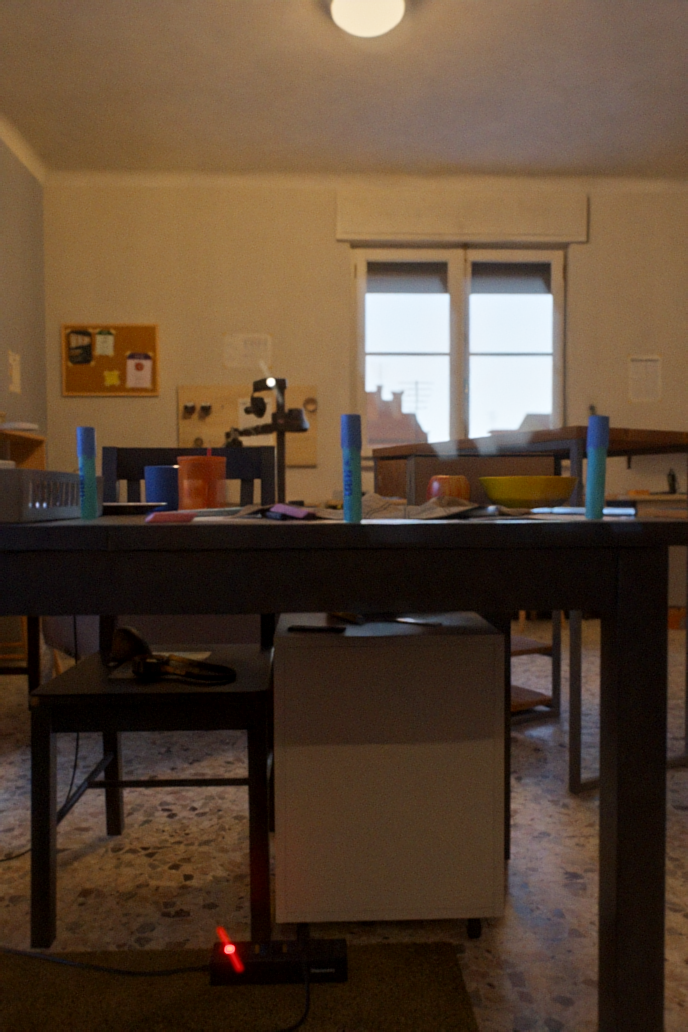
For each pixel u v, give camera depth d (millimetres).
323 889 1321
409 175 4732
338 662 1309
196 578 873
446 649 1316
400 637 1312
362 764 1317
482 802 1327
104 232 4720
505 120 4051
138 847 1738
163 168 4622
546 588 889
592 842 1752
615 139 4273
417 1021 1138
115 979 1245
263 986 1224
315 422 4783
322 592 879
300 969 1227
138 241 4730
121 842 1763
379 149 4383
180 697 1341
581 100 3849
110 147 4342
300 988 1220
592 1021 1156
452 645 1316
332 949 1252
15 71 3564
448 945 1333
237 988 1219
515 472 1409
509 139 4267
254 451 1799
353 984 1227
